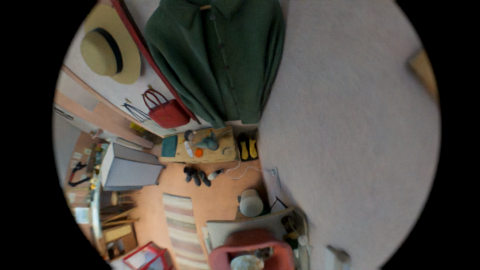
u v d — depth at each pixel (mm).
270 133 590
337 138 123
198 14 96
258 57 260
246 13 123
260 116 806
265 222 246
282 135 408
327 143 151
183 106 433
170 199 780
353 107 81
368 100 52
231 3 87
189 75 271
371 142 52
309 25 94
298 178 276
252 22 146
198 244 472
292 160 326
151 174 741
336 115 121
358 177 66
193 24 115
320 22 67
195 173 990
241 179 1034
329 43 80
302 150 256
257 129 1051
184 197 839
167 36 123
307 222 169
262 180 1025
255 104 509
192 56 234
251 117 642
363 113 64
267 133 661
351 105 84
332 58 90
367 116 58
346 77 79
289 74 254
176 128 752
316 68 139
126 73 128
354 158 81
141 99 320
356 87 67
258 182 1013
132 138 731
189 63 252
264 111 654
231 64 282
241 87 410
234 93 430
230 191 951
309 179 211
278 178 482
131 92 243
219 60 271
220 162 1138
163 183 887
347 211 61
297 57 185
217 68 298
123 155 392
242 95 463
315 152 193
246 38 201
